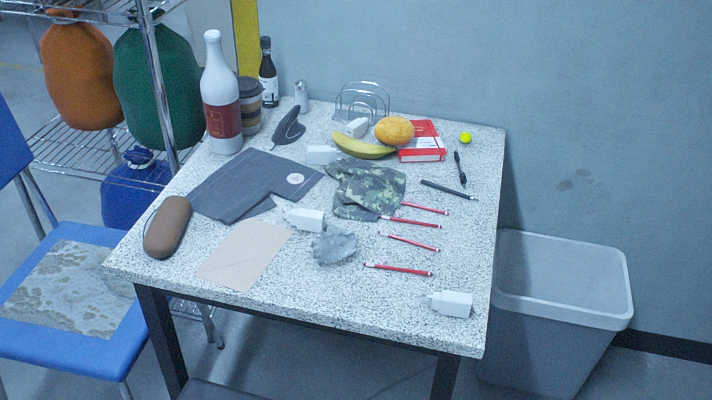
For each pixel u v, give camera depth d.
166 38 1.406
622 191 1.500
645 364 1.794
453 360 1.015
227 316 1.907
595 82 1.341
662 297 1.682
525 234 1.630
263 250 1.094
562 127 1.432
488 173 1.306
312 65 1.502
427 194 1.241
